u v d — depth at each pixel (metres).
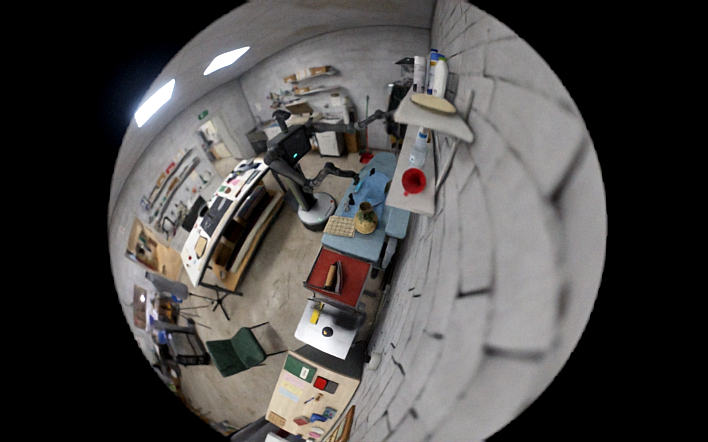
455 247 0.279
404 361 0.263
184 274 1.748
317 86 1.846
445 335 0.175
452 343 0.144
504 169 0.132
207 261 1.060
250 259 1.933
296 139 1.065
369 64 1.427
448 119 0.253
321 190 2.519
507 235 0.119
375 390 0.293
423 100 0.260
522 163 0.089
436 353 0.165
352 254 0.954
